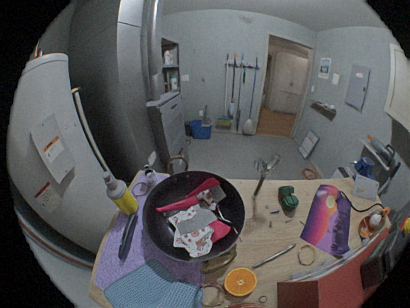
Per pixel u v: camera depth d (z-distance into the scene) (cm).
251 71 185.7
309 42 131.6
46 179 14.2
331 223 27.5
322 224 28.2
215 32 147.2
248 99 217.2
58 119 19.6
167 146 105.5
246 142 236.1
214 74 193.7
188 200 33.4
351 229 22.8
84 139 39.7
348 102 97.3
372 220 17.7
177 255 20.2
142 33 58.2
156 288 14.9
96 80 45.2
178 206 31.9
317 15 62.0
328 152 146.7
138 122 72.7
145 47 69.9
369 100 62.7
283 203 35.2
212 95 217.3
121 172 93.3
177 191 36.6
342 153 117.1
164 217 30.5
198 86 207.9
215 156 199.2
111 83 48.0
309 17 77.3
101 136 70.3
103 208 44.0
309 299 6.1
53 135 16.9
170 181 35.1
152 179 39.0
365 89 63.5
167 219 30.6
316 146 177.5
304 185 42.8
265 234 28.9
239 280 17.3
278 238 27.5
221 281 18.9
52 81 11.4
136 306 8.3
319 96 160.2
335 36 76.2
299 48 255.5
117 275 14.2
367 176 34.2
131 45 45.4
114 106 56.7
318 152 171.5
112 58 39.3
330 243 22.0
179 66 181.7
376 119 57.4
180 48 165.0
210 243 25.3
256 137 253.6
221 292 16.5
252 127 240.6
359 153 86.8
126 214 29.2
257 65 170.9
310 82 178.5
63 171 21.9
